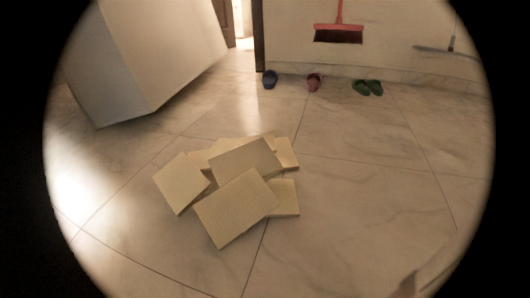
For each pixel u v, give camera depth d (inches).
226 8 77.96
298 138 26.71
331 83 44.83
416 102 35.56
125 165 23.07
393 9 37.36
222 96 40.30
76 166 22.98
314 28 41.24
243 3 110.45
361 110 33.09
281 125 29.76
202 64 45.83
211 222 14.93
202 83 48.00
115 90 26.58
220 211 15.42
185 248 14.65
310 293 11.89
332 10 41.07
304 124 29.78
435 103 35.19
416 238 14.34
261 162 18.58
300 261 13.70
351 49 44.48
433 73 41.58
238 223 15.22
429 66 41.09
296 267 13.36
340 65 46.87
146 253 14.18
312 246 14.59
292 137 26.96
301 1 41.75
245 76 51.38
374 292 11.54
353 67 46.23
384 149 24.07
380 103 35.30
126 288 11.81
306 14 43.01
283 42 47.96
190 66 40.45
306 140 26.26
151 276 12.75
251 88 43.64
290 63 50.01
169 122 31.86
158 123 31.75
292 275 12.91
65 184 20.15
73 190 19.43
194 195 16.91
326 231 15.57
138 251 14.27
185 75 38.15
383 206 17.19
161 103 30.23
